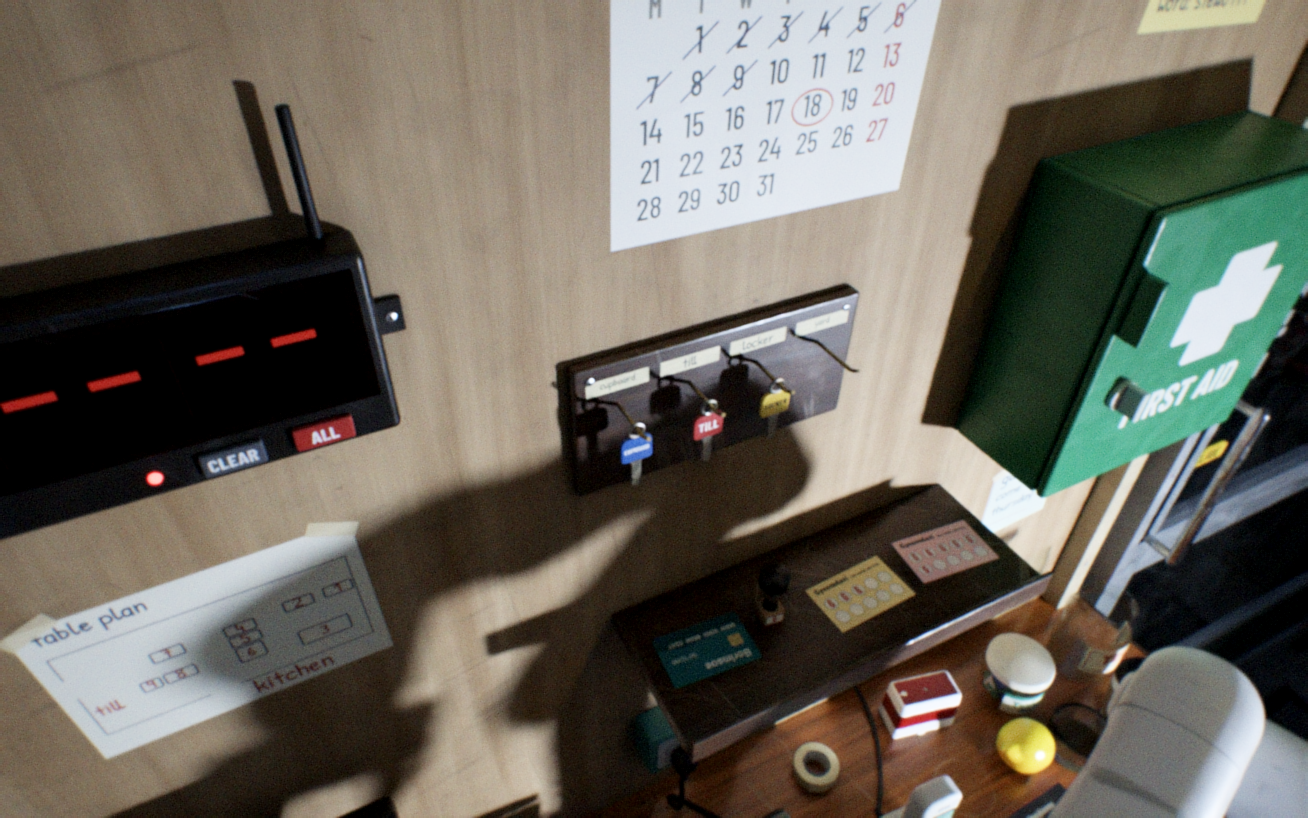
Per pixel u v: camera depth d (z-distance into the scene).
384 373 0.486
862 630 0.772
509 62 0.449
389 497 0.585
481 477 0.613
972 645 1.200
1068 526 1.163
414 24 0.417
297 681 0.649
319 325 0.449
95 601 0.526
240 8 0.380
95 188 0.395
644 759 0.936
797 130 0.561
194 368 0.431
